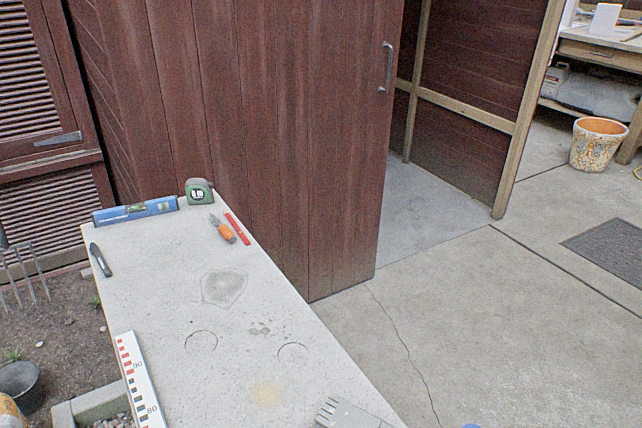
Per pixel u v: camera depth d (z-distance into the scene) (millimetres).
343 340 1955
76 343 1908
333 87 1612
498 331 1963
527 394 1709
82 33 1743
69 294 2182
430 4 2687
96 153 2181
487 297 2136
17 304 2131
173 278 1036
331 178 1814
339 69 1588
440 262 2354
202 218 1234
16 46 1859
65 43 1926
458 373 1799
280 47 1448
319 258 2009
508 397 1702
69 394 1681
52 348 1890
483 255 2389
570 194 2841
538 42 2129
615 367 1793
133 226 1214
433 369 1819
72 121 2090
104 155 2543
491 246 2448
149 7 1221
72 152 2155
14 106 1959
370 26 1562
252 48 1407
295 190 1758
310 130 1655
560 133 3570
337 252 2045
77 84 2023
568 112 3415
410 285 2223
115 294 999
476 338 1938
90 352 1860
